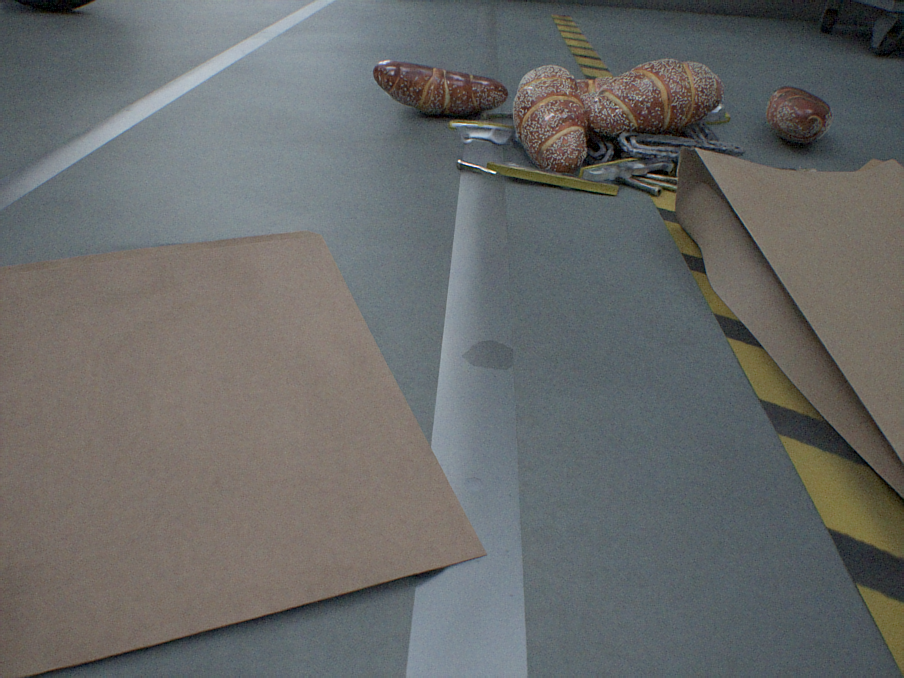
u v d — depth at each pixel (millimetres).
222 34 1349
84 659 245
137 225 573
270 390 382
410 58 1222
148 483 319
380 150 770
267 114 874
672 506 331
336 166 718
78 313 445
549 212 639
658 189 682
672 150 731
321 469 331
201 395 376
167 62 1112
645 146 722
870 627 278
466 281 504
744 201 501
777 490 343
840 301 430
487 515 312
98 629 256
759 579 296
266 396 378
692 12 2043
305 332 433
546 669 257
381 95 984
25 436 344
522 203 655
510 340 448
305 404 373
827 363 424
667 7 2038
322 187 665
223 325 437
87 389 377
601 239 593
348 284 503
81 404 366
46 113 840
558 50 1365
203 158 721
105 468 326
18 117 822
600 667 258
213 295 470
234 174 685
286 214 606
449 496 320
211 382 387
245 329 434
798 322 458
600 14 1882
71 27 1359
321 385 388
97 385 381
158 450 338
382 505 314
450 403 384
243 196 637
